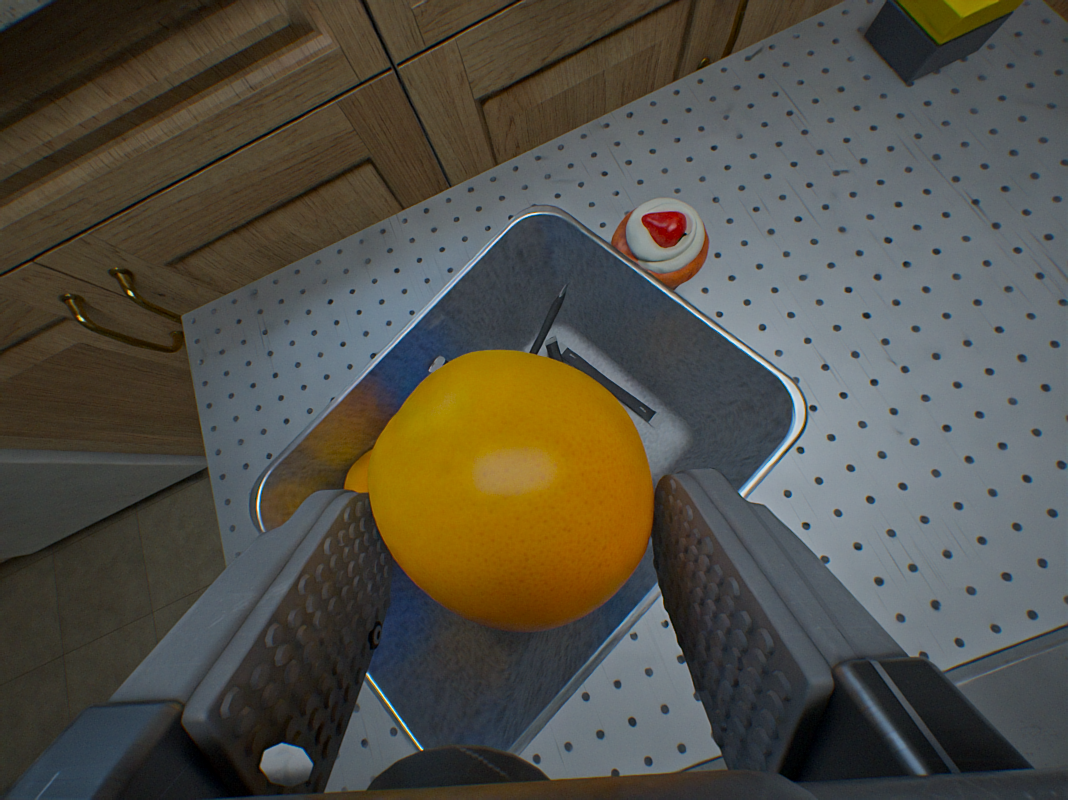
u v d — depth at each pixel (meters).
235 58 0.342
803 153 0.345
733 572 0.058
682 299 0.179
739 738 0.058
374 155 0.474
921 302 0.304
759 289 0.325
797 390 0.163
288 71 0.365
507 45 0.425
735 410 0.216
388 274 0.382
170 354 0.637
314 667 0.062
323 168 0.461
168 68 0.329
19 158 0.340
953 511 0.272
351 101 0.409
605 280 0.216
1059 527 0.261
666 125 0.371
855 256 0.319
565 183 0.374
